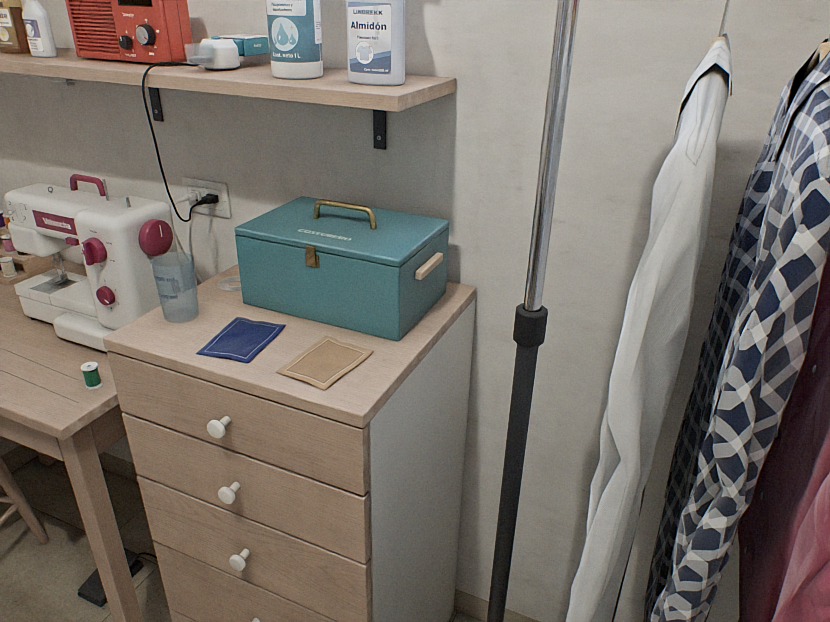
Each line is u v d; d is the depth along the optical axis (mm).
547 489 1300
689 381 1073
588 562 620
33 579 1641
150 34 1047
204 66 1037
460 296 1124
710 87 512
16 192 1213
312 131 1177
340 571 970
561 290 1102
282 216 1072
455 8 978
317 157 1196
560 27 644
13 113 1497
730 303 772
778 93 850
